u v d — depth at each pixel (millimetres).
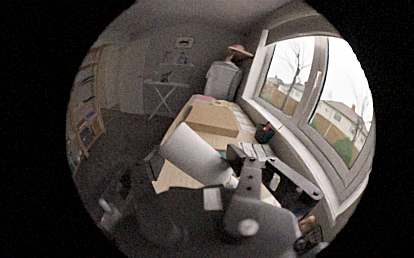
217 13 686
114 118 1479
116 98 1960
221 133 513
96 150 650
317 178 218
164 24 883
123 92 1518
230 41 1408
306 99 443
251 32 985
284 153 456
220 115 622
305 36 219
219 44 1441
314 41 207
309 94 412
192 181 269
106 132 1055
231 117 642
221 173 94
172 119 2178
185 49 1423
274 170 63
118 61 1274
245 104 1078
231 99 1411
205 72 1779
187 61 1589
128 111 1833
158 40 1136
